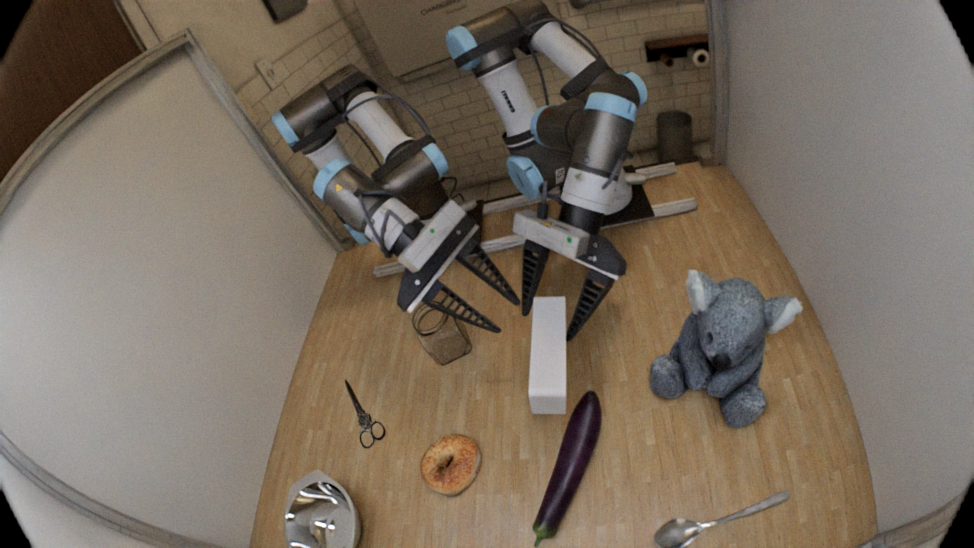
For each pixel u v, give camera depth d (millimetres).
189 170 586
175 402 485
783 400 414
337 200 446
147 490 375
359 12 1415
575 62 501
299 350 819
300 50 1222
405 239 452
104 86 366
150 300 479
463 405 601
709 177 734
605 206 429
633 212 711
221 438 555
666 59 1464
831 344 419
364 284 898
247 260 715
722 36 530
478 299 741
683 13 1357
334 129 599
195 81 594
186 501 438
